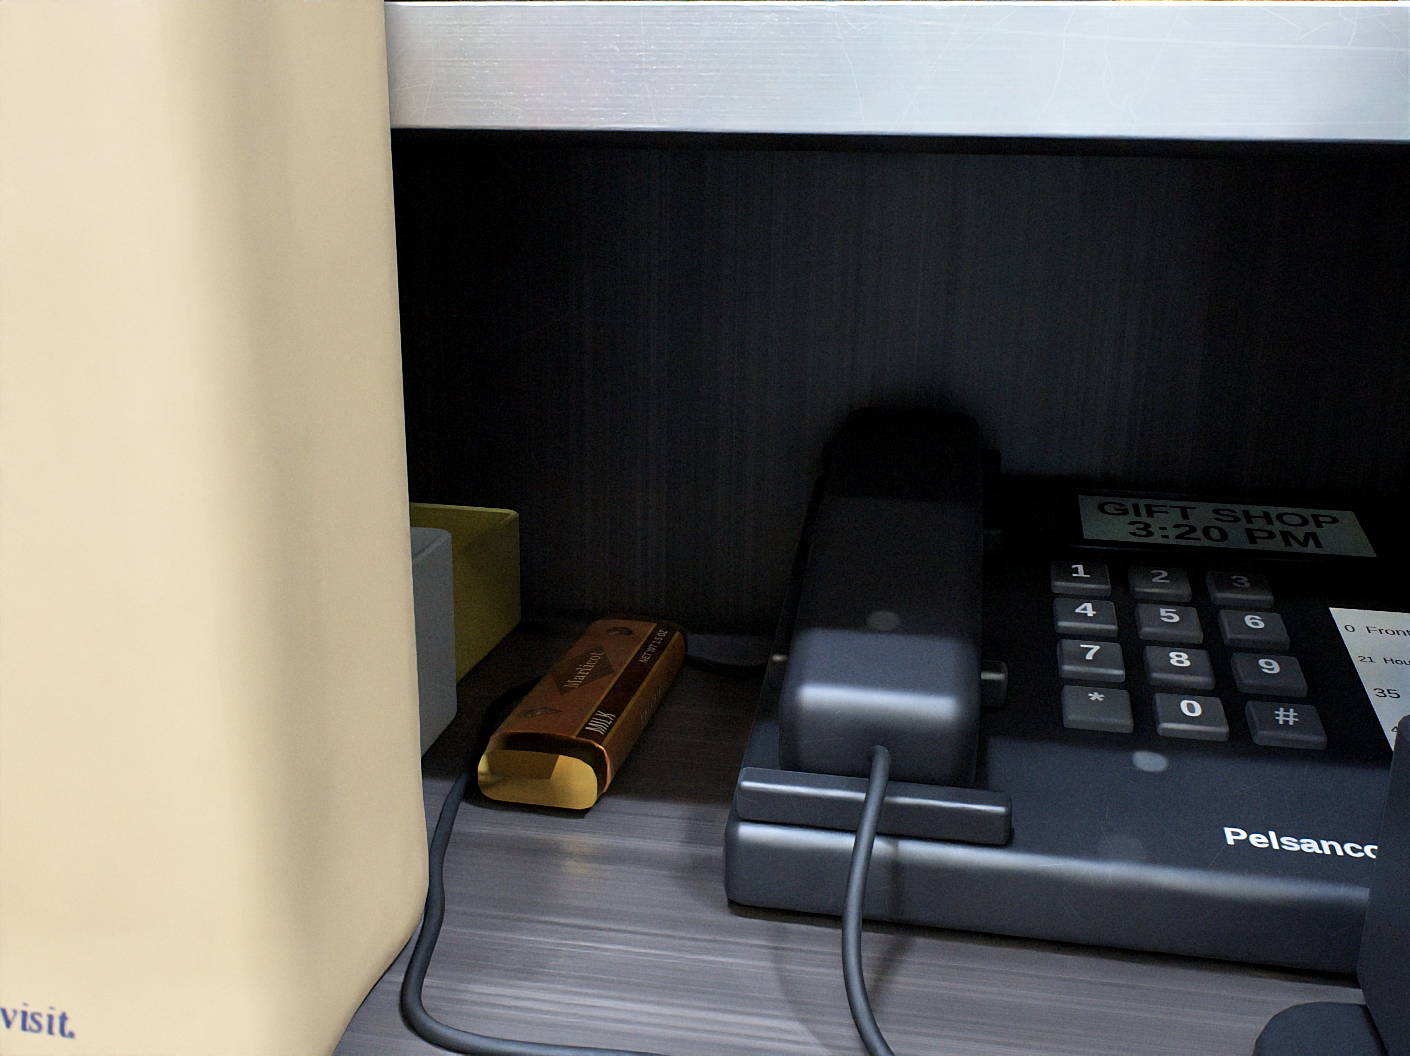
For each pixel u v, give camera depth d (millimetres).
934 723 298
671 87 245
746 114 244
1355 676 356
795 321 490
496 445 521
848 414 495
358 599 258
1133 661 365
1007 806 296
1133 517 439
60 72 180
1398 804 241
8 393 196
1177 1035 275
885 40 237
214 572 202
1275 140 231
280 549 219
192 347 192
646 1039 271
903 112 240
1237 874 290
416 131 276
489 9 247
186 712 207
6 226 188
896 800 299
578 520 524
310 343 231
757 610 521
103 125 181
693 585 523
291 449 224
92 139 182
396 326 263
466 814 363
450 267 506
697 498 513
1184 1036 275
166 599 201
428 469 529
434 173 498
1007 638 377
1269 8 226
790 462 504
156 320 189
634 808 368
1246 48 228
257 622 212
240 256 199
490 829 355
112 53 179
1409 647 367
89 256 187
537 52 248
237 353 200
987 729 339
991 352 481
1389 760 324
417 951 293
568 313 503
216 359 196
